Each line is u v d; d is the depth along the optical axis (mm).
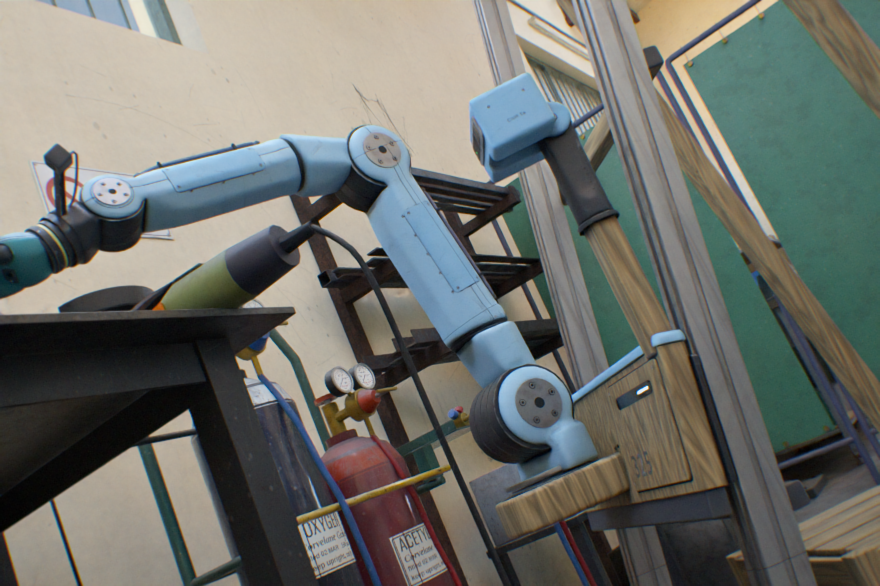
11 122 1842
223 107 2476
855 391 1387
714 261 3018
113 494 1615
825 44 1074
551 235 1391
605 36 1011
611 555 2674
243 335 997
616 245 940
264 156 1114
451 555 2255
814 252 2827
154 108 2233
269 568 887
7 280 943
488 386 1168
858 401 1394
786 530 866
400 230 1175
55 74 2011
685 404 891
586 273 3277
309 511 1433
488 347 1142
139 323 824
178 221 1057
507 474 2246
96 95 2086
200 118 2366
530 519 1057
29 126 1876
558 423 1113
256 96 2639
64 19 2124
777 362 2909
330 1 3377
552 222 1403
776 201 2892
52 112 1948
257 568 897
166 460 1744
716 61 2987
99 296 953
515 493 1127
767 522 866
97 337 813
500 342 1145
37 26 2039
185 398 951
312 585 906
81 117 2012
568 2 1535
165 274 1984
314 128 2822
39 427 1007
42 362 786
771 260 1422
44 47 2025
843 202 2787
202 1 2653
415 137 3408
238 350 1047
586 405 1194
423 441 1777
